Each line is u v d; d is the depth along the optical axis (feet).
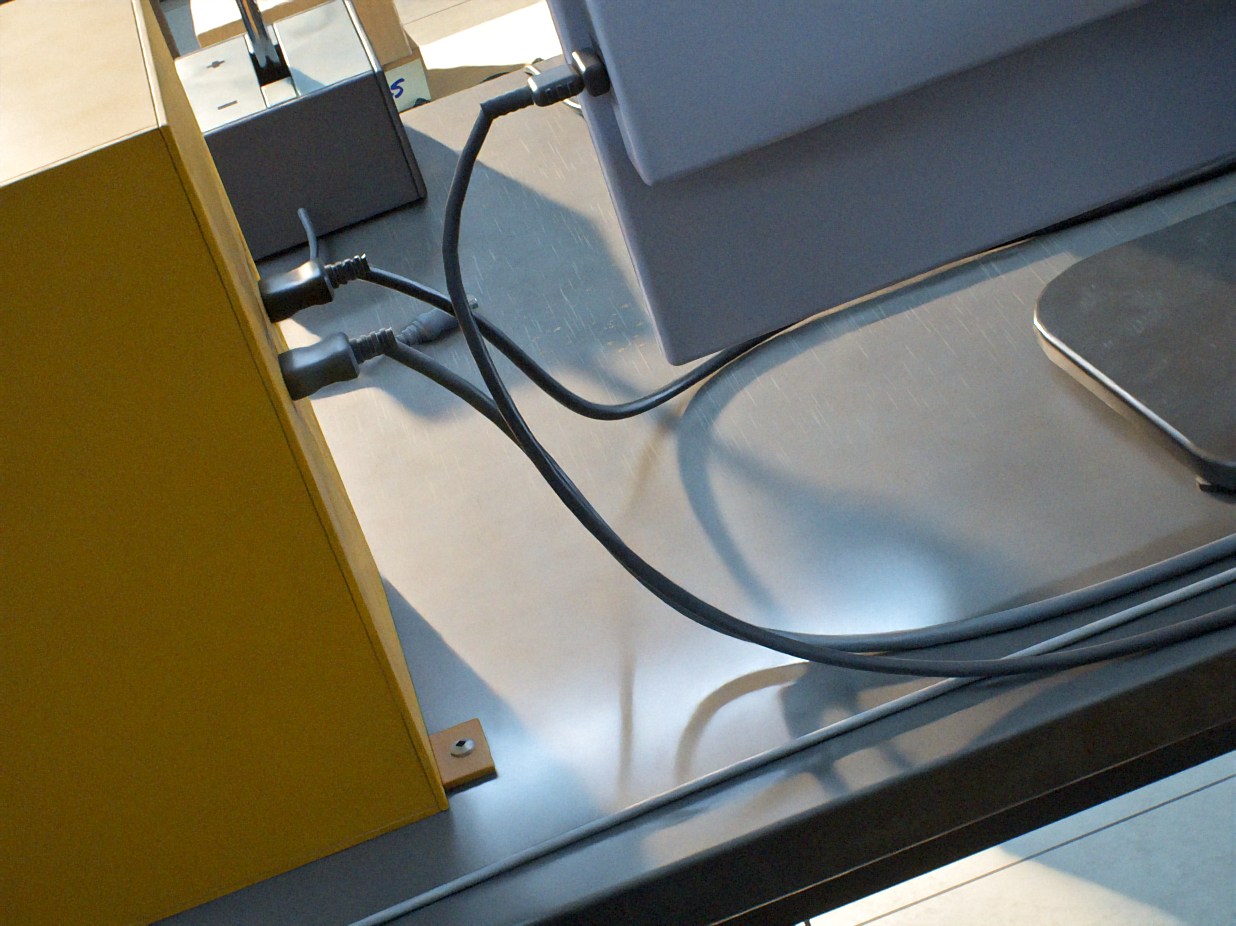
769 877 2.763
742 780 2.815
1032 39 2.883
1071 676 2.800
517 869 2.799
